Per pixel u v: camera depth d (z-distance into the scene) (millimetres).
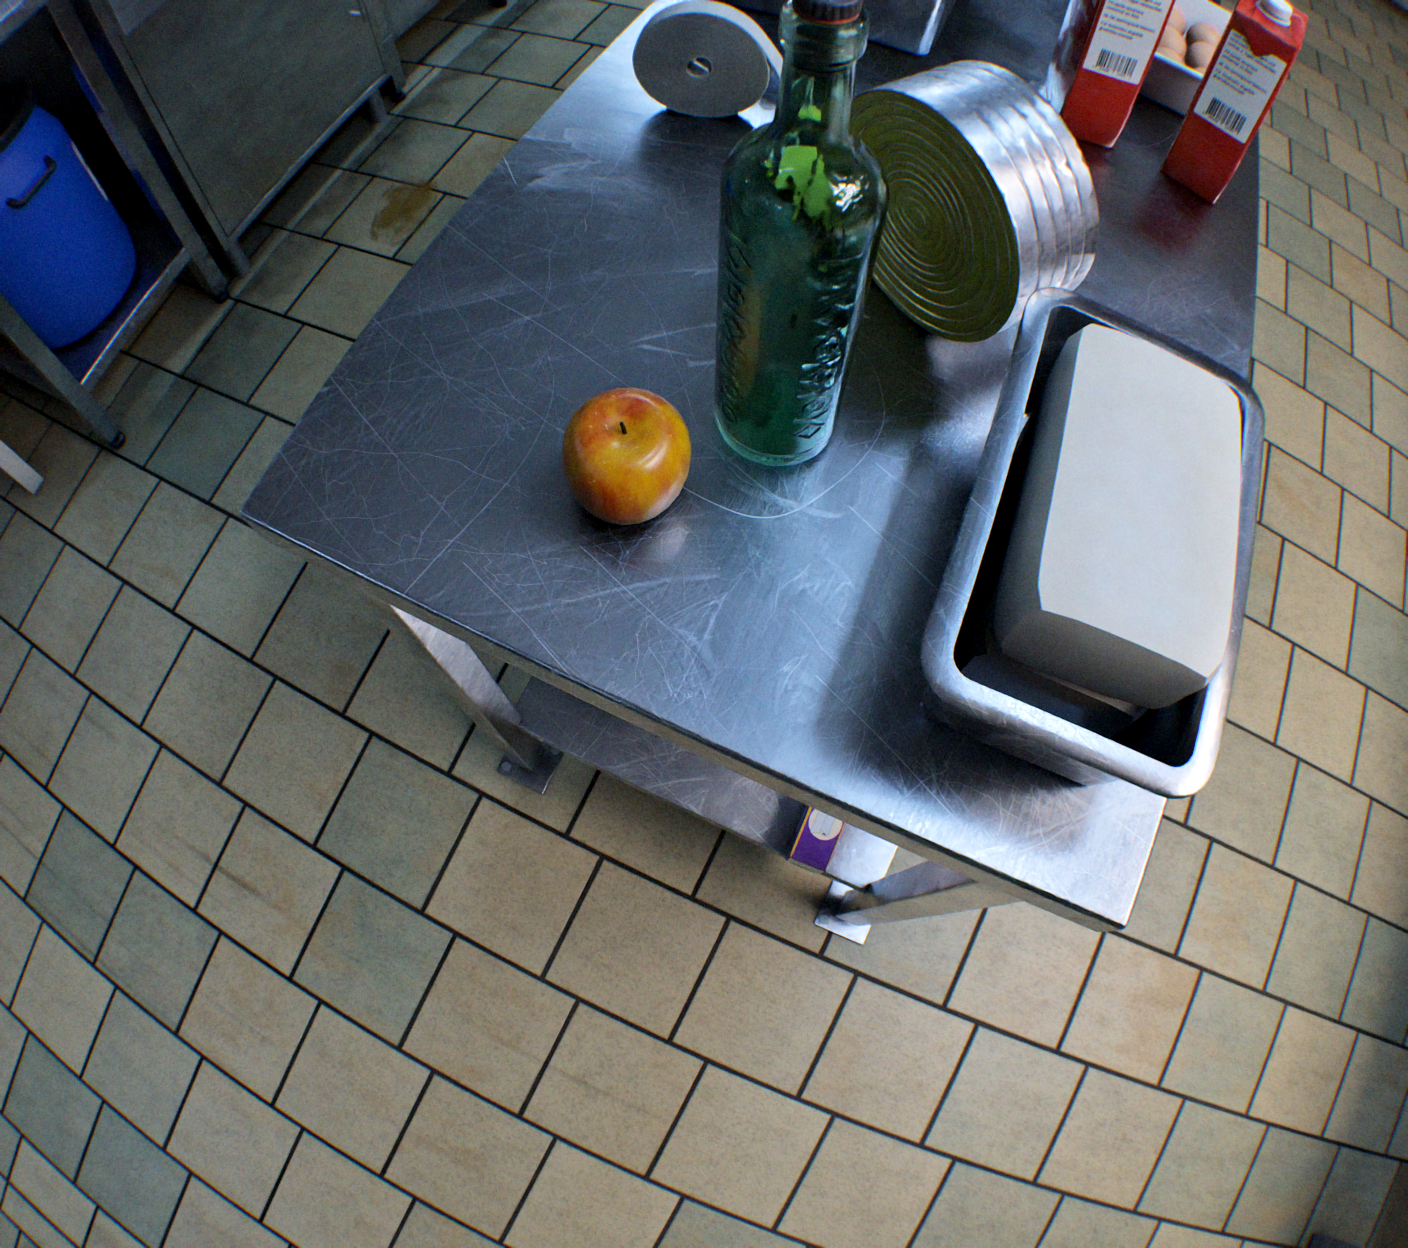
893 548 526
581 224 613
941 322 549
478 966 1258
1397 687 1361
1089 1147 1138
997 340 576
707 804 1110
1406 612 1411
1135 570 366
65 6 912
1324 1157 1084
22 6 818
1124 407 398
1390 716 1343
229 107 1367
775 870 1300
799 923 1274
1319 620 1409
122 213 1586
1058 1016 1212
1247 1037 1176
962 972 1242
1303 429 1547
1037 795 476
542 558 527
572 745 1137
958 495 537
